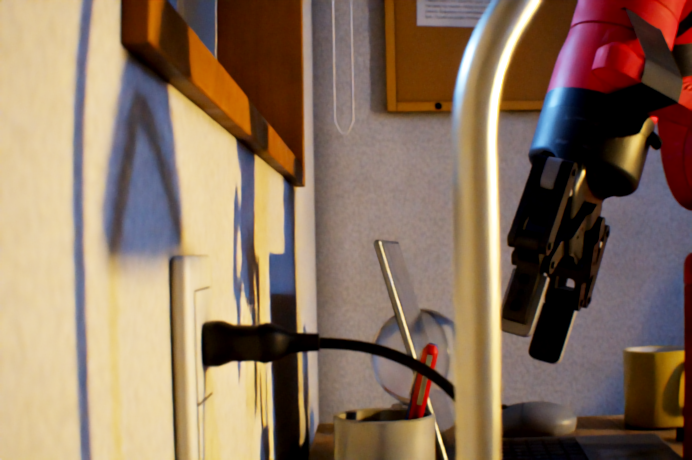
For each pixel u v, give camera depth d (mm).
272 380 907
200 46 476
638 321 1673
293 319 1170
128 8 362
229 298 642
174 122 467
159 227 430
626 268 1674
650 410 1258
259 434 791
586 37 728
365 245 1682
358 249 1682
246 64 1237
